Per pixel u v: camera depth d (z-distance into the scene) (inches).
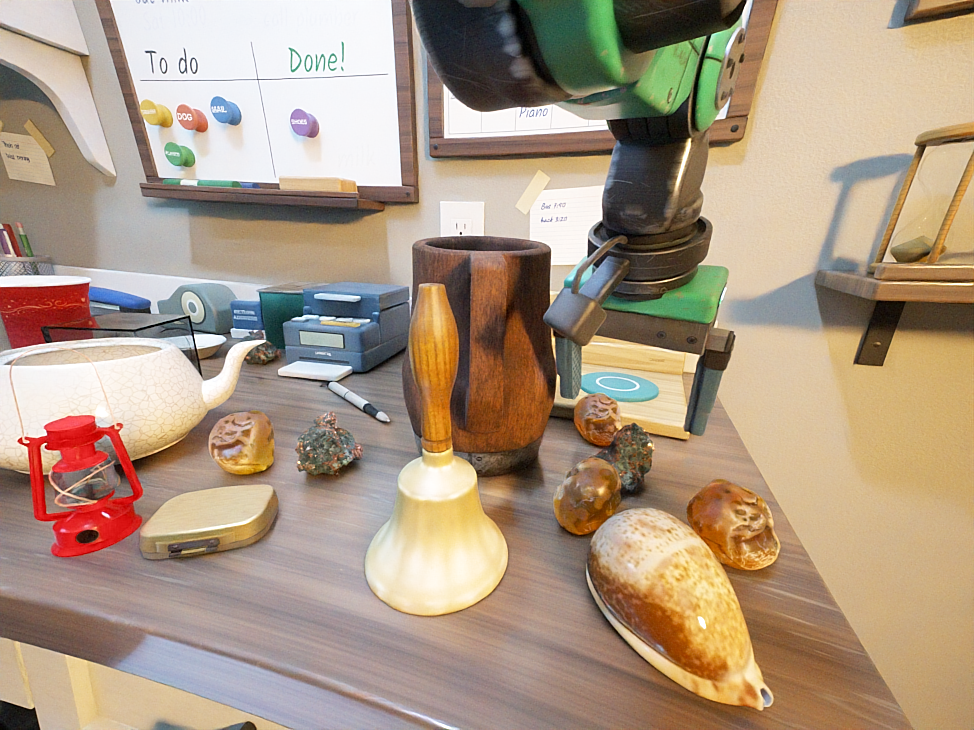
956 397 21.16
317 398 18.96
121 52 28.77
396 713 7.14
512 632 8.35
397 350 25.35
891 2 18.42
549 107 22.23
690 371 23.48
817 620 9.07
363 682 7.51
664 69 5.49
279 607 8.86
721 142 20.69
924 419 21.72
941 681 24.92
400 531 9.14
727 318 22.81
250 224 30.33
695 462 14.50
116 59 28.98
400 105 24.28
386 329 23.73
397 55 23.63
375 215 27.28
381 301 22.87
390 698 7.28
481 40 4.03
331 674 7.64
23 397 12.14
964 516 22.43
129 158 31.74
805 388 22.70
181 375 14.40
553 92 4.51
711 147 21.06
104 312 34.57
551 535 10.83
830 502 23.92
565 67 3.99
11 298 18.67
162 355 14.06
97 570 9.94
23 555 10.47
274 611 8.78
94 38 29.81
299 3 24.75
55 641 9.51
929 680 25.08
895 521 23.31
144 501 12.14
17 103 33.14
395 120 24.81
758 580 9.88
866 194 20.00
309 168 27.29
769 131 20.32
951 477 22.10
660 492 12.77
